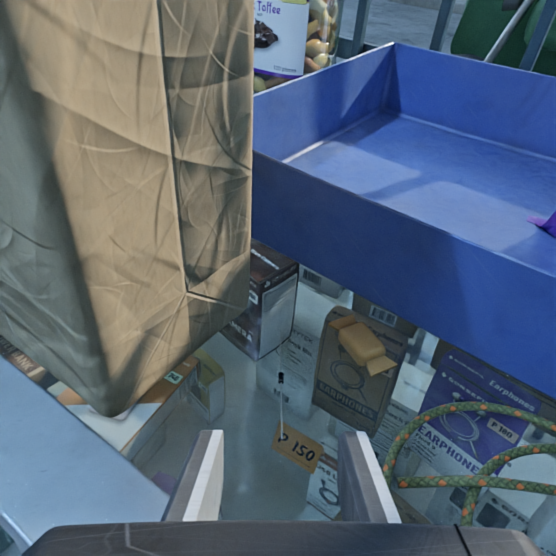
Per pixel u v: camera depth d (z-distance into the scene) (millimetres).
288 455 446
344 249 257
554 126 407
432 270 228
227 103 173
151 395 455
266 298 476
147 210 162
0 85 114
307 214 261
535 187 379
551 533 371
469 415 390
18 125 119
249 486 668
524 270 200
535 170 402
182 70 150
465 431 401
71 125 126
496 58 2705
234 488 664
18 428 202
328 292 619
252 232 300
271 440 722
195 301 207
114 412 195
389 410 628
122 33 129
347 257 258
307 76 367
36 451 195
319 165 387
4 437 199
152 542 91
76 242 142
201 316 217
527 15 2552
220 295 224
